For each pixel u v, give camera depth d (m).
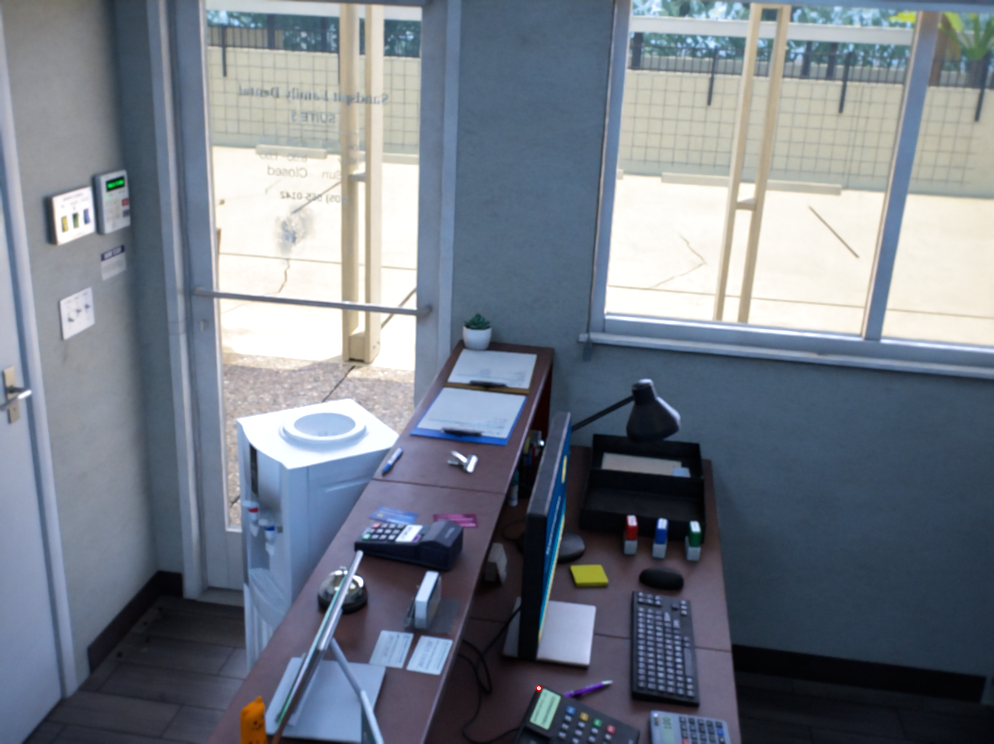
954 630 3.162
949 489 3.015
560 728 1.809
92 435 3.040
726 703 1.987
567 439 2.196
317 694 1.463
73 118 2.780
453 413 2.505
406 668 1.544
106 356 3.076
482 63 2.824
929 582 3.123
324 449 2.493
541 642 2.129
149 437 3.393
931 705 3.205
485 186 2.936
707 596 2.351
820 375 2.963
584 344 2.976
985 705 3.217
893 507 3.061
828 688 3.263
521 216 2.948
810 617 3.226
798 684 3.275
